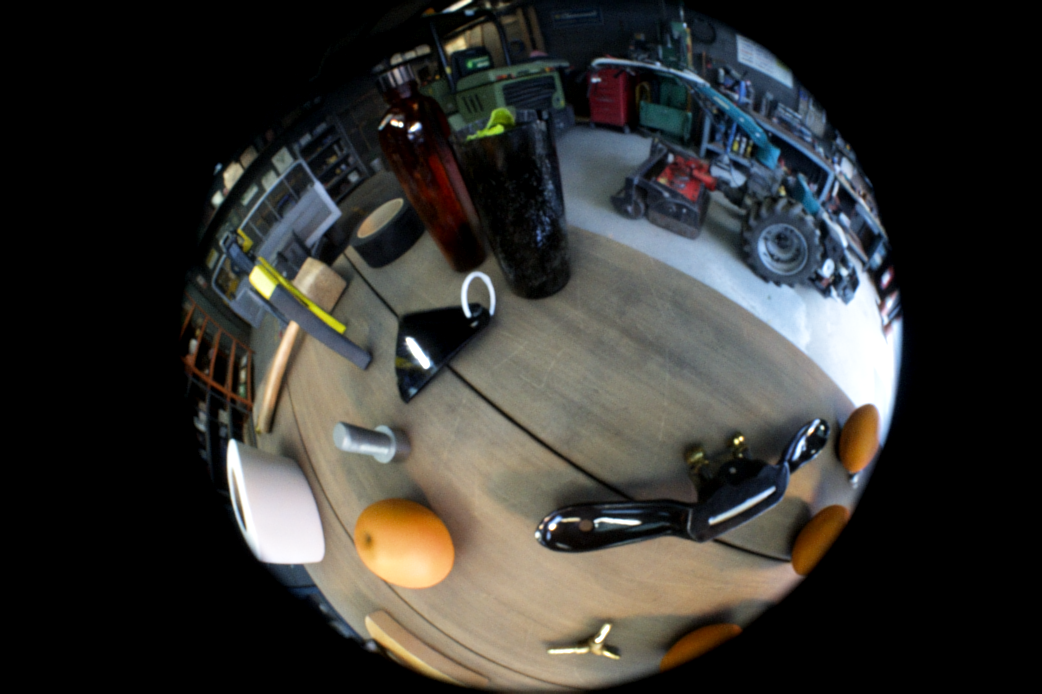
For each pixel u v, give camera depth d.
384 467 0.158
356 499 0.143
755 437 0.122
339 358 0.223
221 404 0.742
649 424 0.148
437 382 0.189
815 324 0.809
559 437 0.156
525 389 0.176
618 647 0.051
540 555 0.116
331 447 0.171
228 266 1.416
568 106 1.835
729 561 0.077
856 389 0.486
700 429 0.138
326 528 0.123
